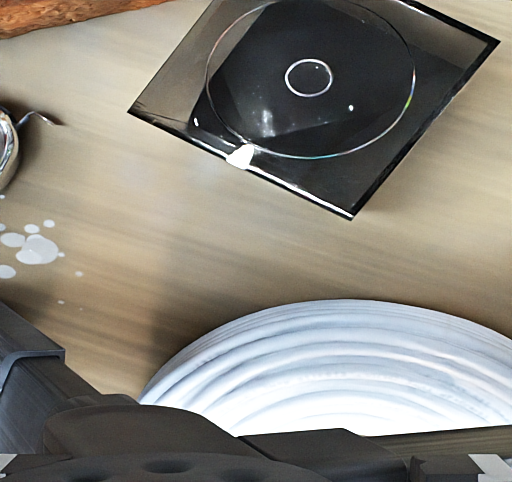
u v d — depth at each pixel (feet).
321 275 1.241
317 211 1.233
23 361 0.911
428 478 0.540
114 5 1.172
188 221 1.252
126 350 1.279
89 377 1.288
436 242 1.221
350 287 1.238
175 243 1.257
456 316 1.227
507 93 1.193
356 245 1.232
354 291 1.238
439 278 1.225
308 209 1.234
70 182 1.264
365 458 0.595
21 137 1.265
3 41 1.255
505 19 1.185
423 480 0.549
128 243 1.264
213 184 1.244
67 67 1.250
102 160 1.257
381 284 1.234
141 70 1.240
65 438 0.619
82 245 1.271
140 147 1.250
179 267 1.260
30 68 1.255
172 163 1.247
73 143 1.259
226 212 1.246
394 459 0.598
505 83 1.193
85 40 1.244
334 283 1.240
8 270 1.285
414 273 1.228
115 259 1.268
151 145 1.248
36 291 1.284
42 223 1.274
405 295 1.232
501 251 1.213
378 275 1.233
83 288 1.277
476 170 1.207
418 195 1.217
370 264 1.233
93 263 1.272
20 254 1.281
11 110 1.263
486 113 1.199
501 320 1.222
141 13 1.232
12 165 1.199
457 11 1.190
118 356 1.281
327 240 1.235
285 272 1.245
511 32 1.186
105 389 1.287
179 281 1.262
